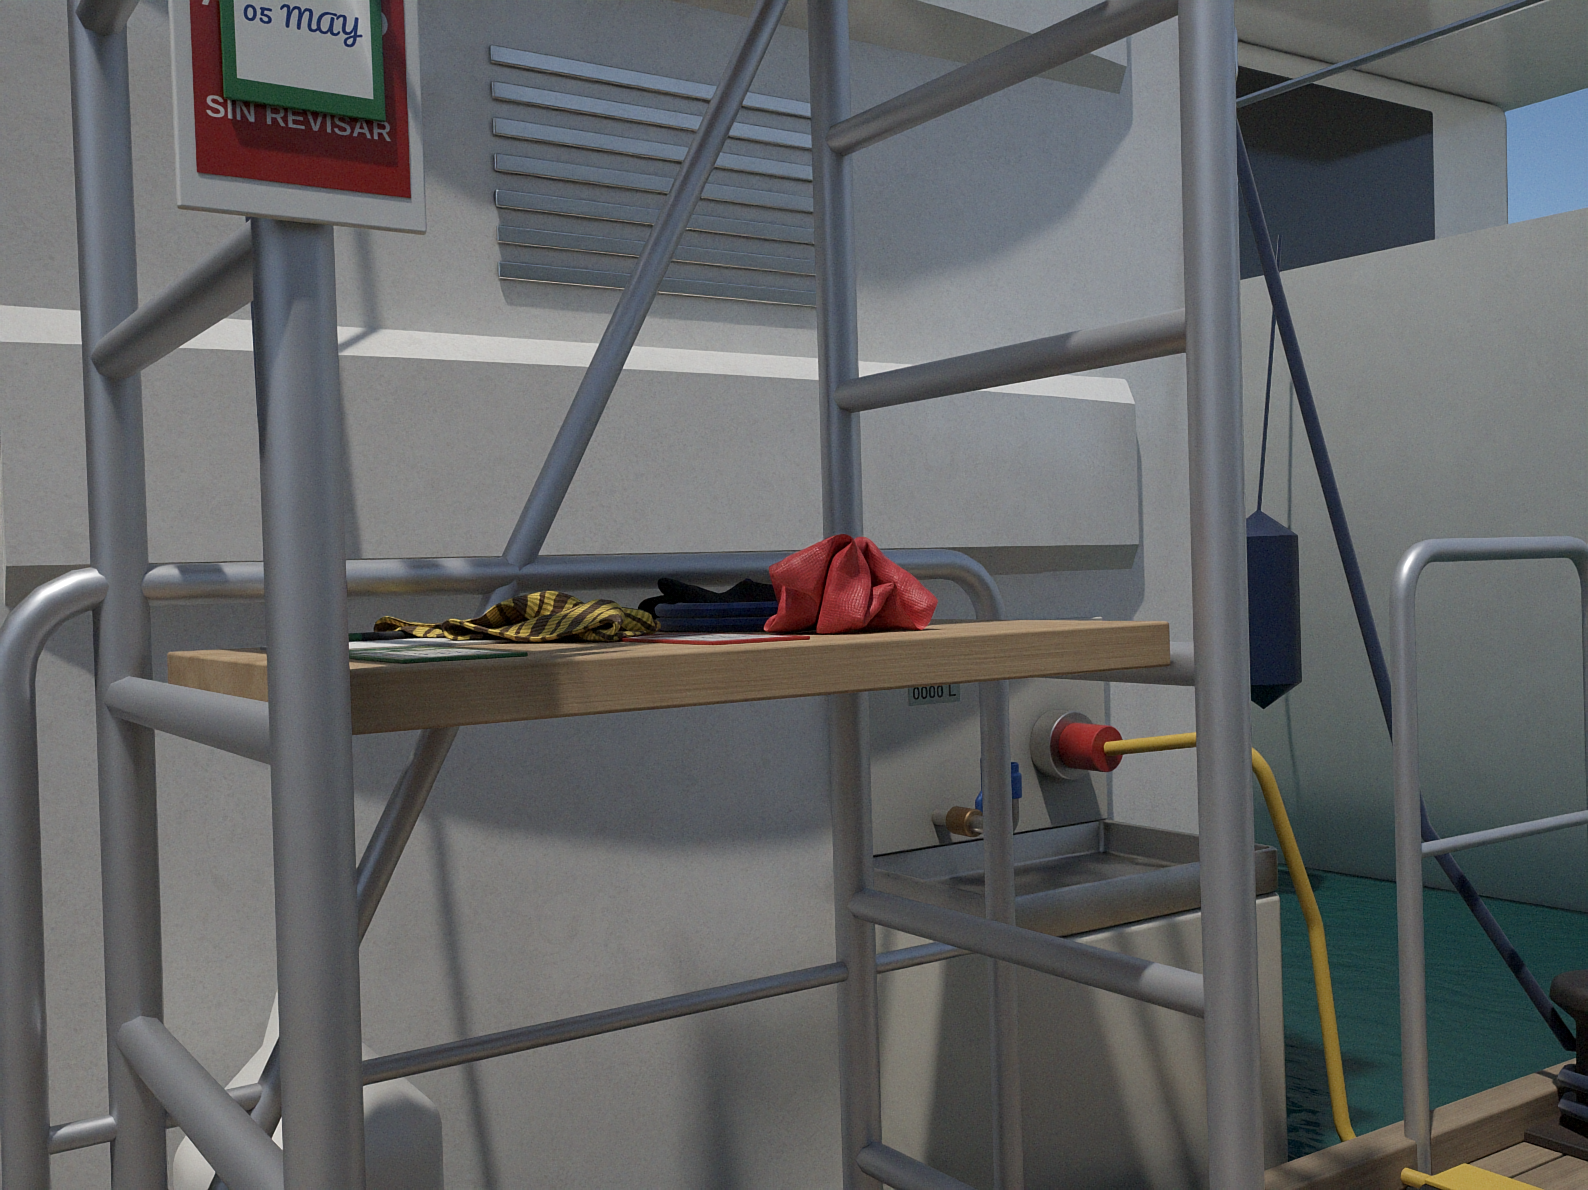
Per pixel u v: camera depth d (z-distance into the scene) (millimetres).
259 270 871
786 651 1117
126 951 1339
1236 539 1315
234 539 1870
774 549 2272
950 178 2588
